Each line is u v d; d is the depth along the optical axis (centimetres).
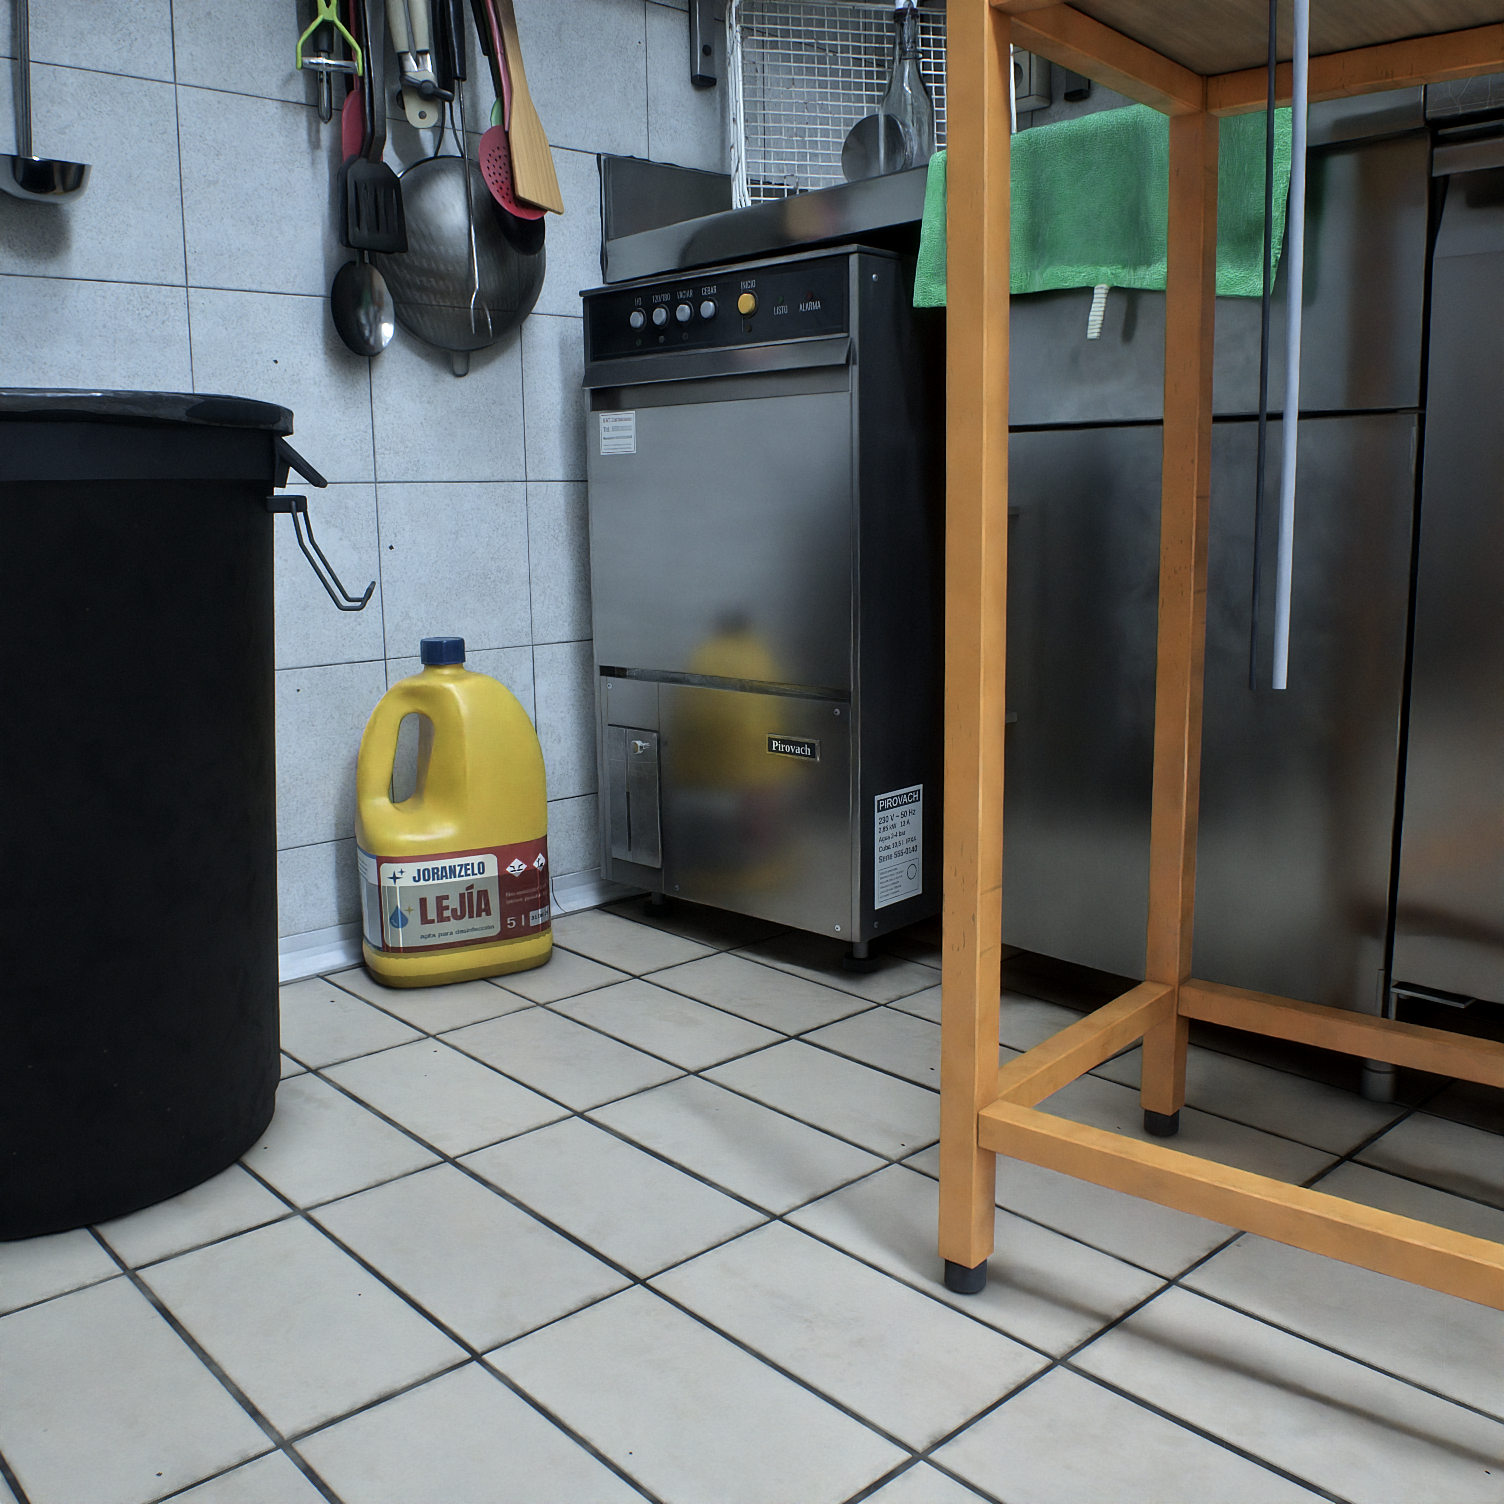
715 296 153.3
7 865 94.8
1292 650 120.1
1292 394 67.7
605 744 176.0
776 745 155.9
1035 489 137.7
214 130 143.9
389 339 157.0
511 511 173.8
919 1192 107.8
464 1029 142.9
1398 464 111.3
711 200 186.9
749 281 149.7
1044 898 143.2
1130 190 122.0
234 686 107.0
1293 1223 77.4
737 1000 150.3
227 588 105.0
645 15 178.1
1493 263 103.0
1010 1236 101.0
